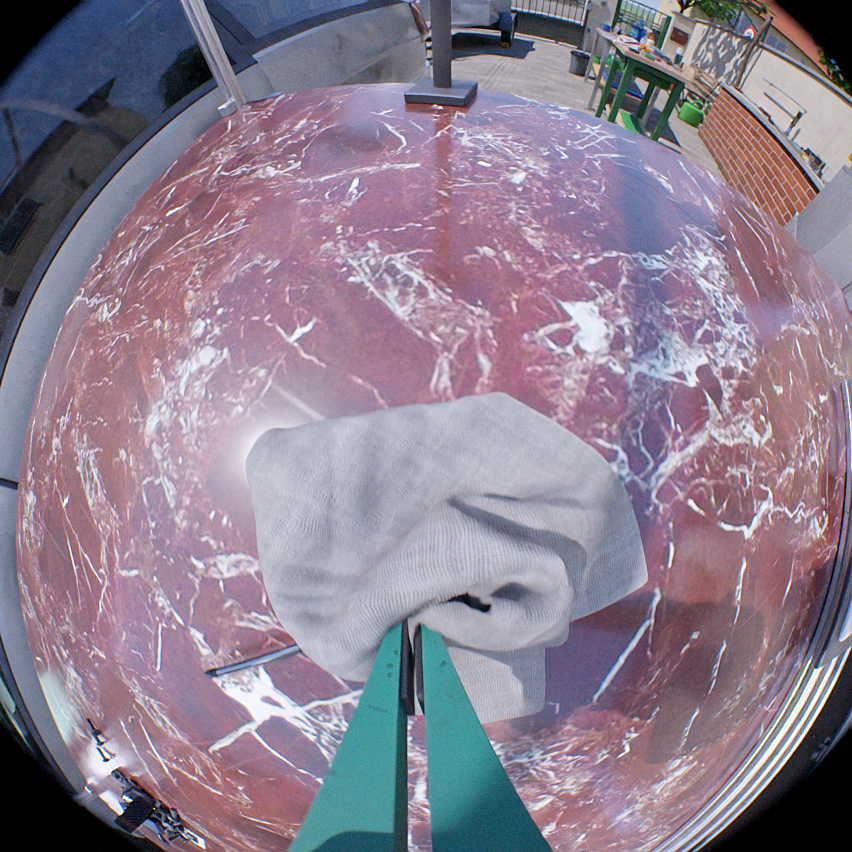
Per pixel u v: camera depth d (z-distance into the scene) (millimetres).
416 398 130
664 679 87
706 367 128
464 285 143
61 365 154
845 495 91
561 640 82
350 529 101
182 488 124
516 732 87
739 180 1314
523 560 70
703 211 161
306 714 93
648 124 1693
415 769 82
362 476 106
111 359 148
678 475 115
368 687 52
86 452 131
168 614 106
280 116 218
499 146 177
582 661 96
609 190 163
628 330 134
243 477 124
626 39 755
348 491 103
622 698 87
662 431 121
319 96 226
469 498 96
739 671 76
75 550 113
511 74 1926
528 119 191
